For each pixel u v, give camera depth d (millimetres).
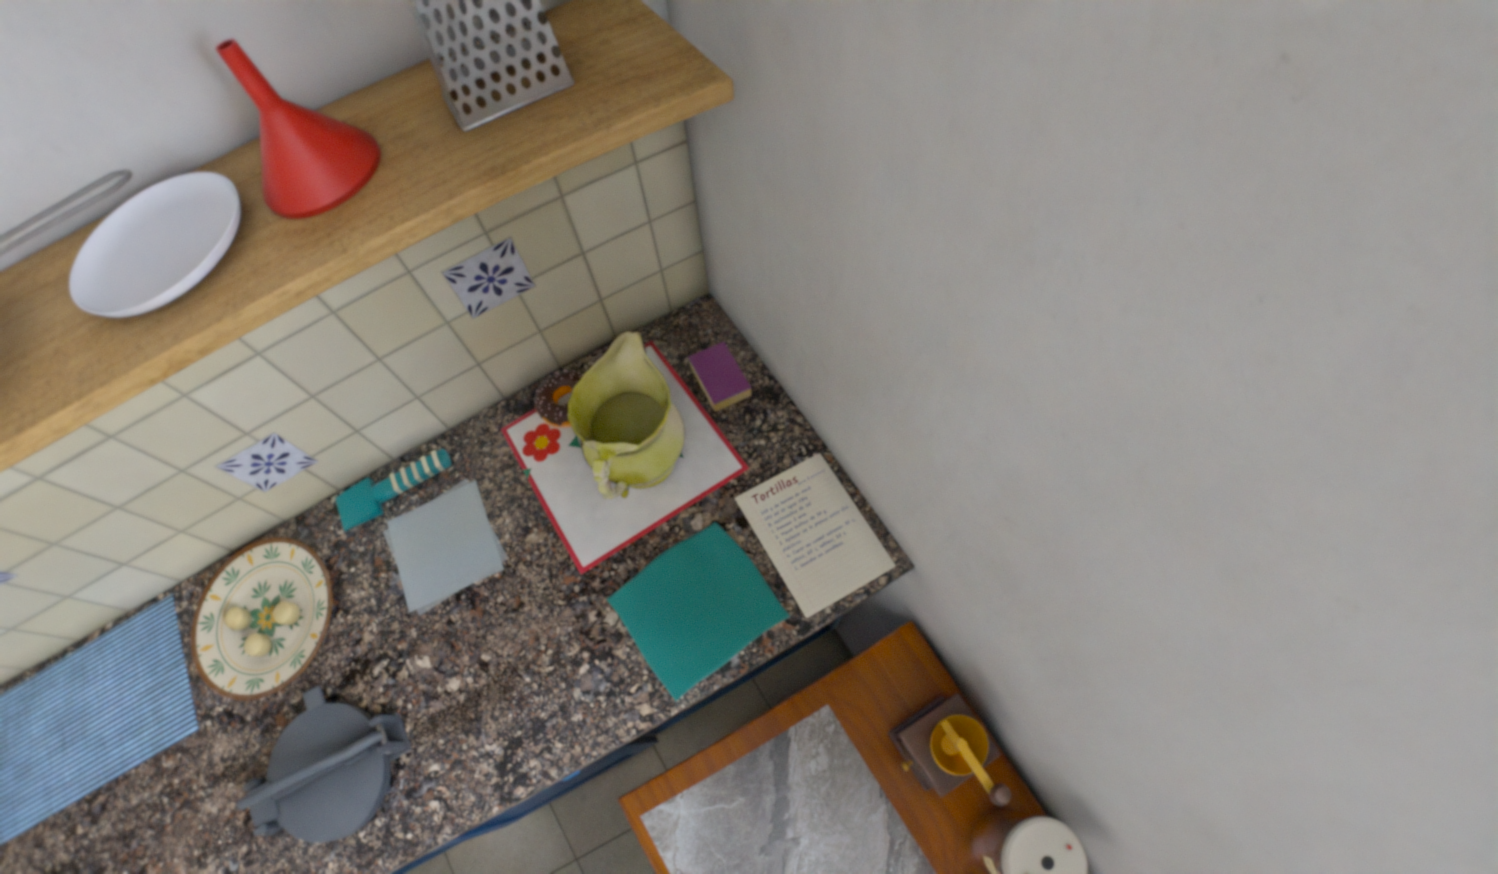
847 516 910
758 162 651
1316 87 193
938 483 671
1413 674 262
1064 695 634
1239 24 204
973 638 801
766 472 948
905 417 664
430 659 856
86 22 390
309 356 745
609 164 766
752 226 765
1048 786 808
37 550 720
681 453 969
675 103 484
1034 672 677
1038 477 492
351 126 473
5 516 656
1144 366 336
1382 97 178
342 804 746
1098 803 682
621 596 876
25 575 739
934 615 900
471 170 465
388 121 506
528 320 918
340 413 852
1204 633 391
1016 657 704
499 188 465
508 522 939
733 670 829
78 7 382
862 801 867
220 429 750
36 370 416
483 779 783
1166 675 452
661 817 875
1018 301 408
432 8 403
